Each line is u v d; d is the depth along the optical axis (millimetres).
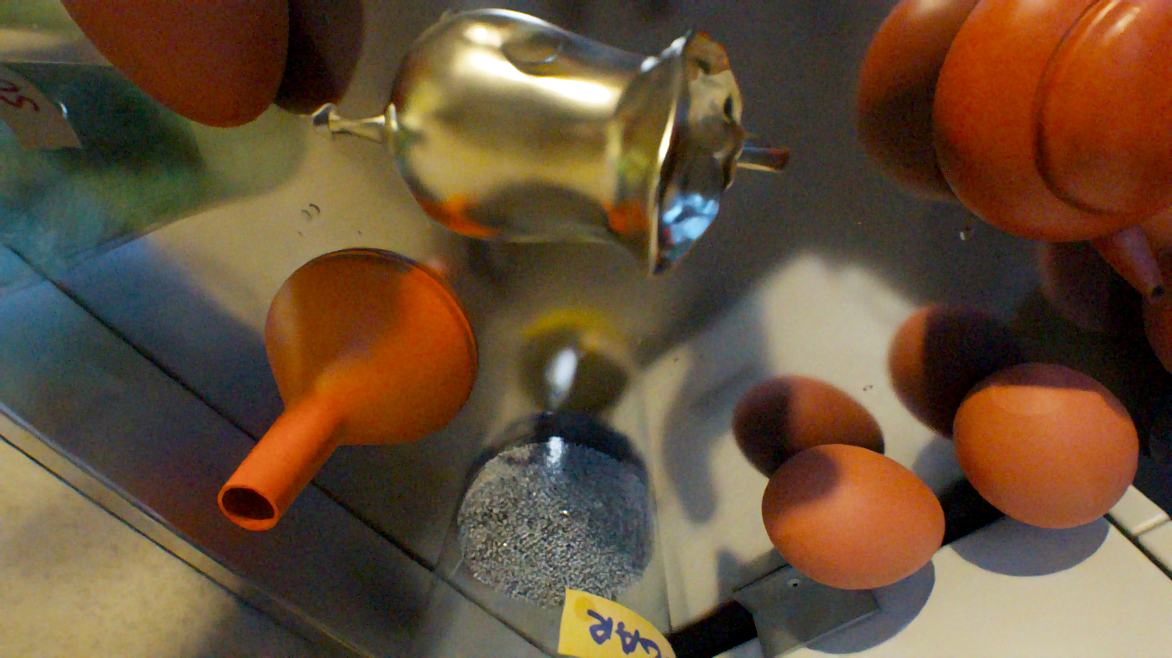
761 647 276
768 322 217
